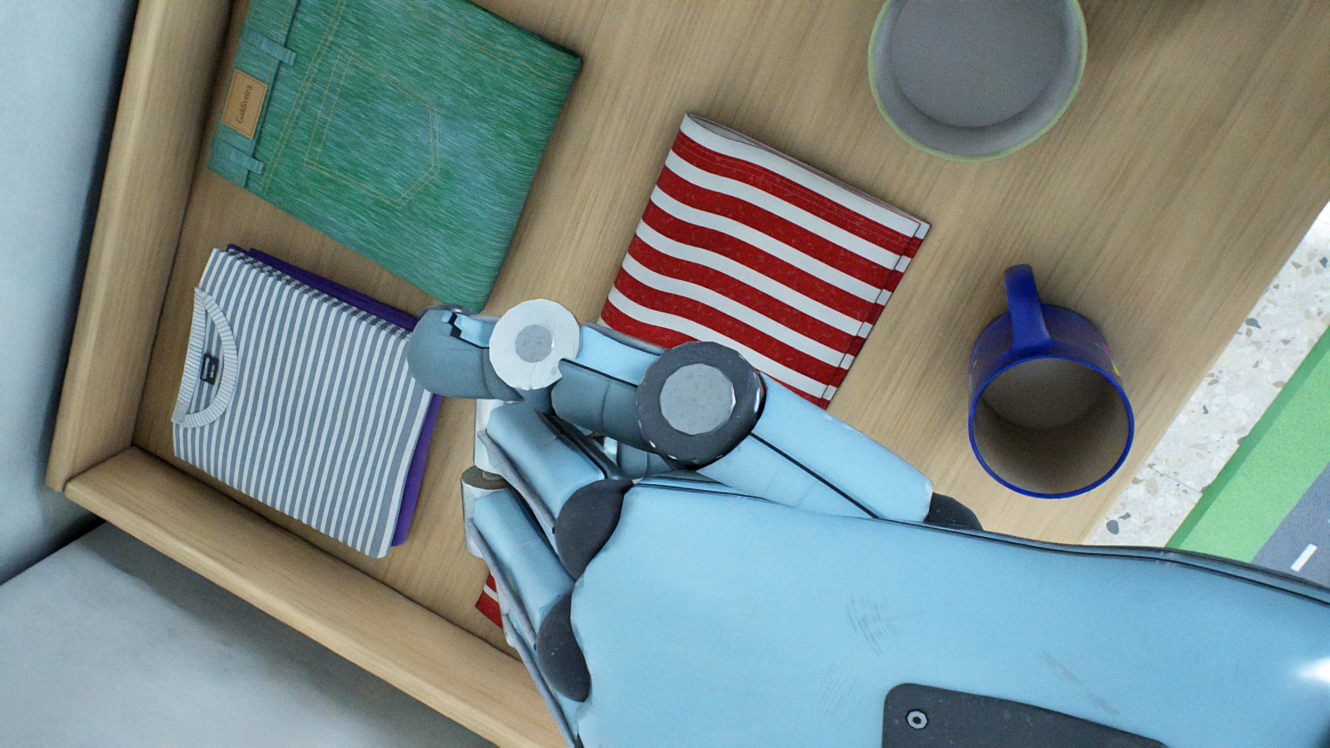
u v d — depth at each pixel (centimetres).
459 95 66.3
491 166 67.1
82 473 81.2
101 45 67.3
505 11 67.0
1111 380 53.7
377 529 77.0
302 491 77.8
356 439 75.3
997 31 59.2
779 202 64.8
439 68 66.2
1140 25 57.4
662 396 19.0
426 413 74.2
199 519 81.7
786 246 65.6
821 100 63.3
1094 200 60.7
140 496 81.4
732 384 18.8
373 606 80.9
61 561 86.4
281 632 89.0
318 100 69.2
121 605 84.9
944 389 66.5
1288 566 152.0
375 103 68.2
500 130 66.3
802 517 17.0
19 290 71.1
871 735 16.1
